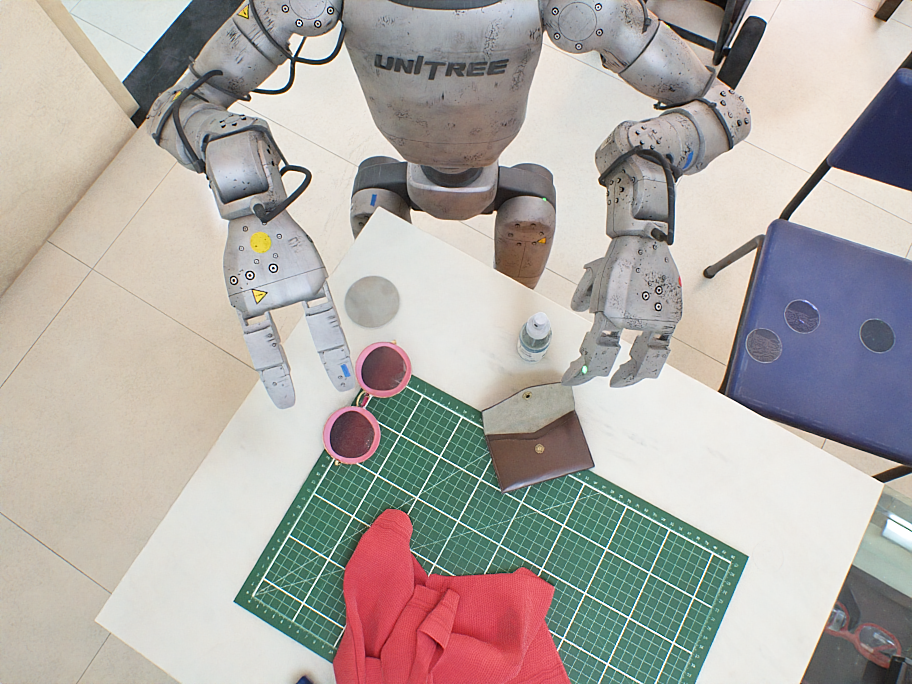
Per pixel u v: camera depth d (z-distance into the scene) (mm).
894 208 1825
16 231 1732
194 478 764
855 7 2012
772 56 1966
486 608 705
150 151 1911
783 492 749
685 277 1779
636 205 628
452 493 752
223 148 587
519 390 786
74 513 1634
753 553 732
